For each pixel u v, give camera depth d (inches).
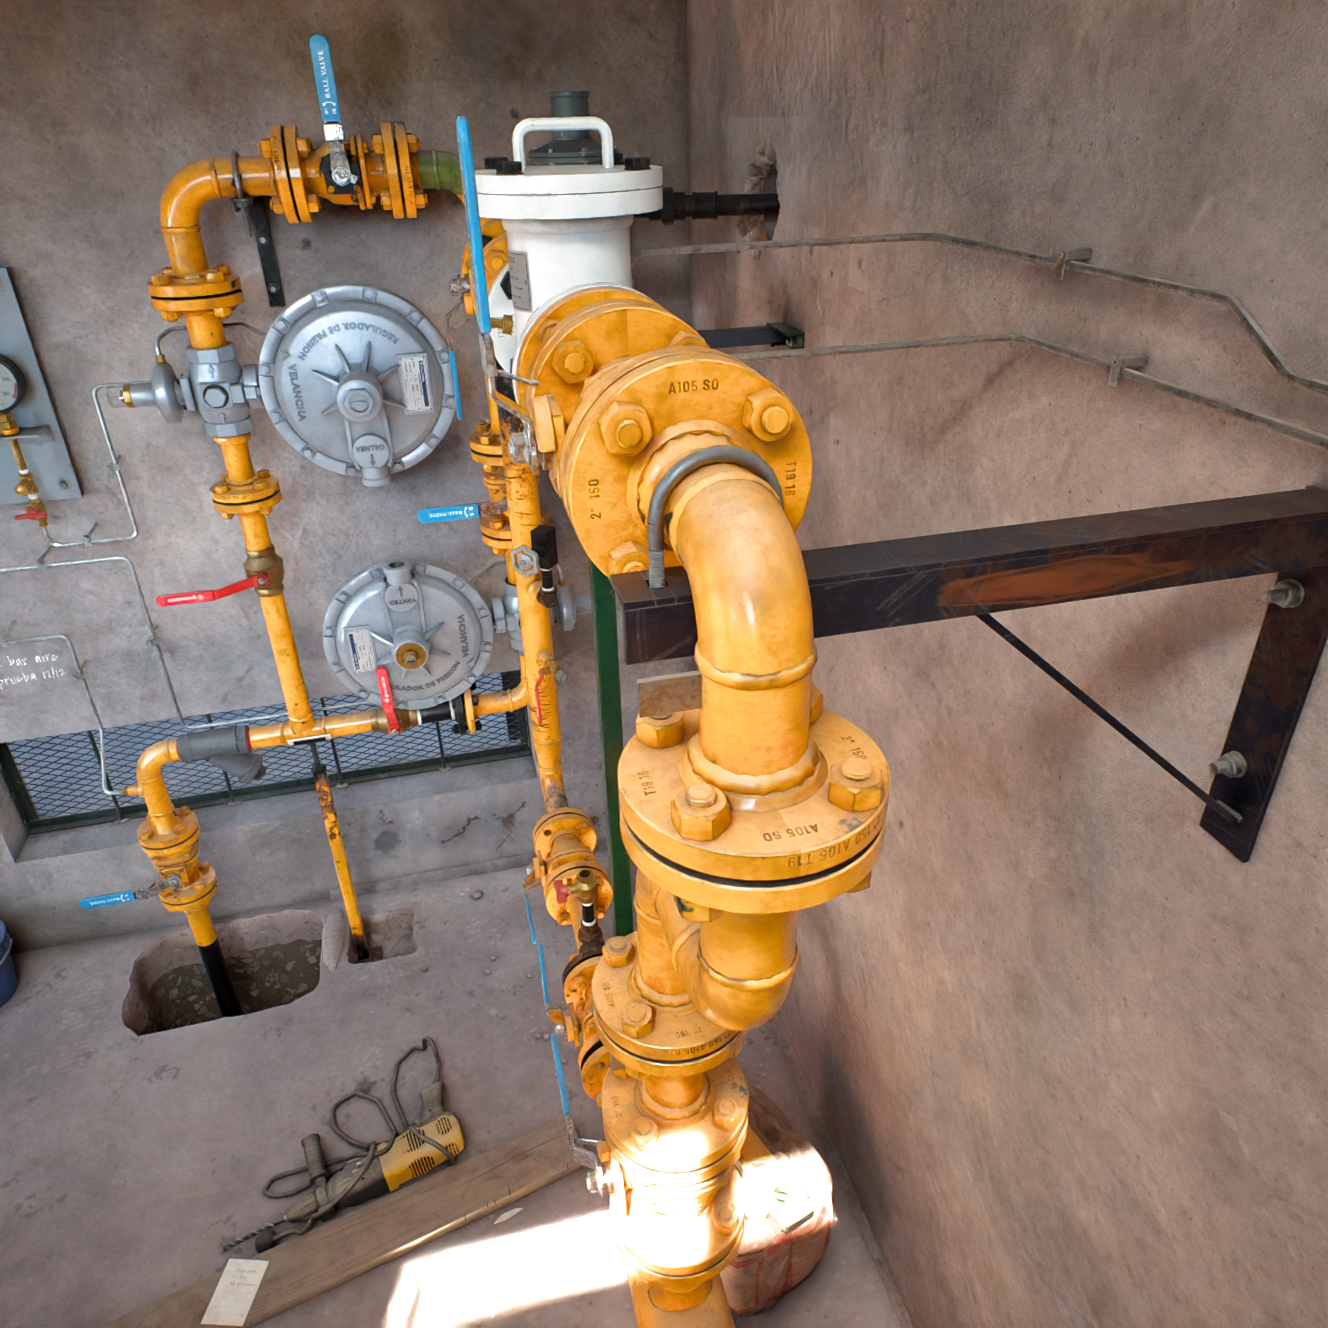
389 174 65.13
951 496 45.52
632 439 21.28
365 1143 78.39
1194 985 34.02
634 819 20.39
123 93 67.63
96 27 65.60
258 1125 80.68
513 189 31.96
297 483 83.02
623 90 75.05
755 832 19.54
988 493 42.41
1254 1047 31.65
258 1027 89.40
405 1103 82.17
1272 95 26.15
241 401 70.34
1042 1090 45.01
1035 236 36.79
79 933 98.81
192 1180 76.60
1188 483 31.02
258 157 65.09
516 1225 72.94
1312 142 25.21
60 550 80.89
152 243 72.23
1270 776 29.15
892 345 36.20
